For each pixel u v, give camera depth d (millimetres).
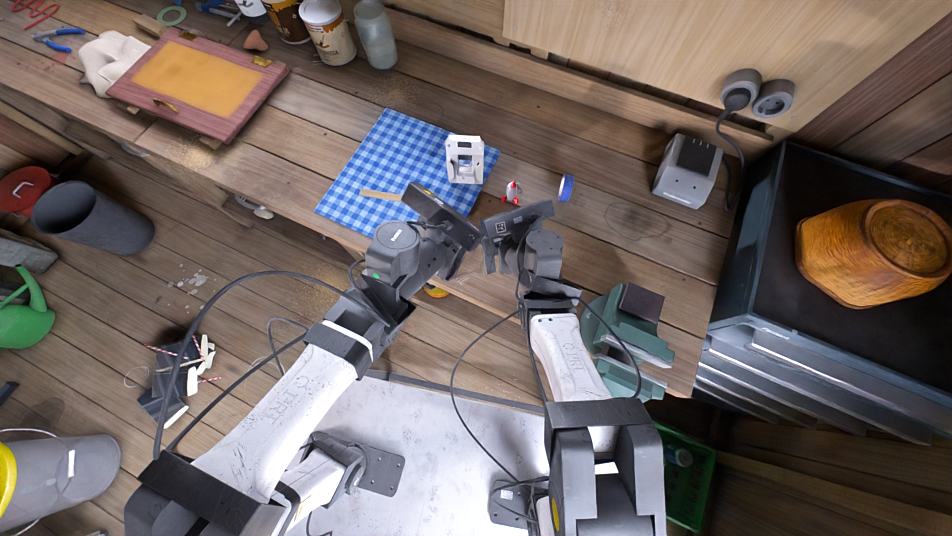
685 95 741
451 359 1511
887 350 602
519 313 531
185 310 1592
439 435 668
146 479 252
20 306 1475
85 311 1603
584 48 746
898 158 723
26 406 1462
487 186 787
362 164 806
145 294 1619
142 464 1382
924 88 605
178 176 1305
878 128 691
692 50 659
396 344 1534
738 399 1064
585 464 287
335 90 885
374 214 762
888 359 597
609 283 708
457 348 1526
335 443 557
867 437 903
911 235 561
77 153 1824
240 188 789
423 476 645
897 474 812
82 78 900
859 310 625
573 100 869
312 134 839
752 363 745
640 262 723
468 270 719
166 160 841
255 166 809
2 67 918
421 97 875
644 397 512
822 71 599
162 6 994
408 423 675
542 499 493
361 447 646
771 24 573
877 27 522
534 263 503
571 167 802
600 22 686
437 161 807
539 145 824
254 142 832
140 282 1639
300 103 871
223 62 869
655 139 827
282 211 770
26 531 1308
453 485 640
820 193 707
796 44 582
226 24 945
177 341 1431
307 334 366
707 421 1422
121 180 1829
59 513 1327
